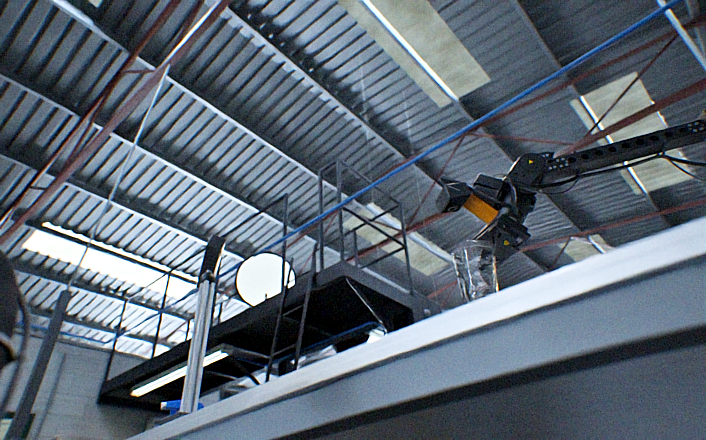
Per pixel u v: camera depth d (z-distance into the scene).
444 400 0.460
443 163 9.392
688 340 0.345
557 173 0.994
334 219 10.487
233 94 7.840
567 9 6.475
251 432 0.600
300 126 8.463
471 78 7.530
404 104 8.077
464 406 0.637
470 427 0.736
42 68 7.146
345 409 0.506
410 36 6.929
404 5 6.523
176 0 6.387
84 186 8.755
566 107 7.970
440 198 0.974
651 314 0.344
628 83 7.495
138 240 10.154
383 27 6.646
